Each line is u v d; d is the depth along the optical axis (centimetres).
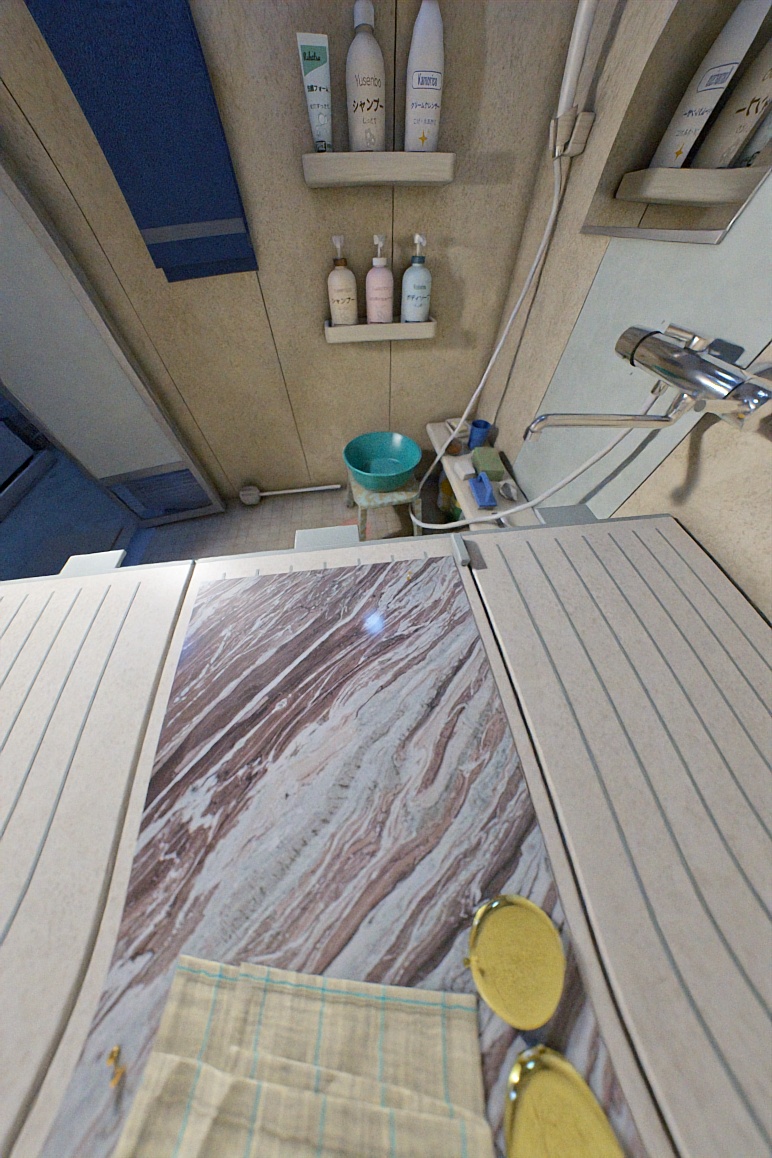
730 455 31.9
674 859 17.5
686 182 30.3
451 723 24.3
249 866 18.5
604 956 15.0
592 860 18.1
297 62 41.0
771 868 16.7
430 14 36.7
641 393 42.9
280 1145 11.5
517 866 18.2
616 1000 14.0
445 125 47.8
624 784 20.8
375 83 39.6
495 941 15.2
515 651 28.1
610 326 46.0
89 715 24.7
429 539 37.4
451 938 16.0
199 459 109.9
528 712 24.7
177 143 43.0
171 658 28.3
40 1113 12.6
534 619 30.1
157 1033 13.4
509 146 50.6
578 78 37.6
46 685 26.3
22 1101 12.8
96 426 80.0
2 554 111.9
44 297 54.1
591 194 43.3
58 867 17.8
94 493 135.7
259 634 29.7
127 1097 12.5
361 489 91.8
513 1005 13.4
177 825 19.9
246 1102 12.1
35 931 15.8
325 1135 11.6
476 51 41.8
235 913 16.8
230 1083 12.4
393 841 19.4
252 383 88.8
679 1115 12.1
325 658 28.0
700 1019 13.4
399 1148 11.4
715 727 22.6
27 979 14.7
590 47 39.7
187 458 97.2
